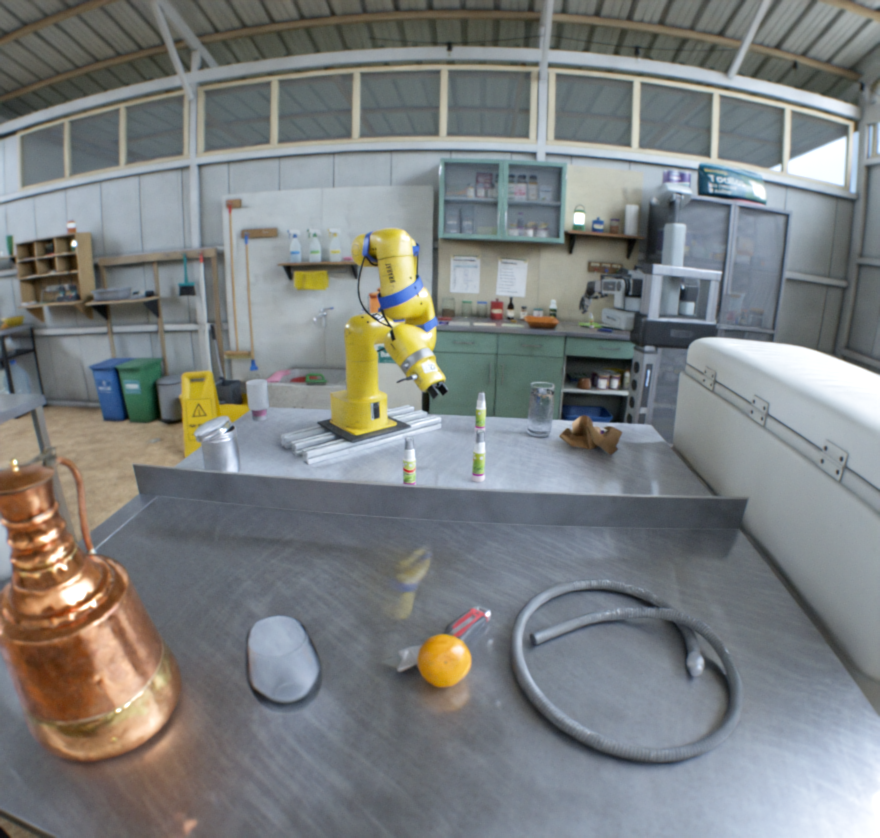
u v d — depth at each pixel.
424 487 0.898
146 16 2.834
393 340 1.081
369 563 0.785
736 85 2.995
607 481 1.086
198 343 4.086
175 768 0.410
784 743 0.435
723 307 3.116
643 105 3.873
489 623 0.658
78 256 3.635
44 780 0.357
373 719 0.500
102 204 3.701
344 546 0.828
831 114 3.181
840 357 3.572
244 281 3.813
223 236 3.695
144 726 0.424
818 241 3.371
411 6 3.031
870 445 0.579
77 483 0.472
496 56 3.109
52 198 3.692
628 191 3.367
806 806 0.356
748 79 2.964
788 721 0.462
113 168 3.546
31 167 3.733
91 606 0.401
